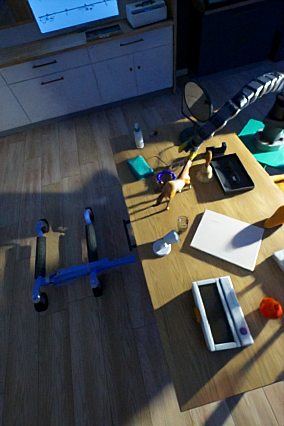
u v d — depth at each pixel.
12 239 1.840
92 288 1.412
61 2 2.049
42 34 2.243
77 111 2.659
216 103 2.516
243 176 0.977
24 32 2.196
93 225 1.696
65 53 2.106
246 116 2.329
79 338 1.372
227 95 2.576
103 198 1.959
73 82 2.334
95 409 1.176
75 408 1.189
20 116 2.487
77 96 2.463
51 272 1.635
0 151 2.526
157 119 2.489
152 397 1.175
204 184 0.984
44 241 1.668
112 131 2.471
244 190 0.930
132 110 2.647
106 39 2.071
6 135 2.685
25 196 2.090
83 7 1.998
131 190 1.017
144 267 0.810
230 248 0.800
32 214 1.959
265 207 0.884
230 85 2.679
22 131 2.692
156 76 2.498
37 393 1.245
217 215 0.880
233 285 0.739
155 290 0.761
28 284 1.606
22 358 1.350
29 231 1.862
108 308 1.447
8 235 1.867
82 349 1.337
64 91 2.385
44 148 2.455
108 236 1.742
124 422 1.134
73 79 2.310
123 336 1.348
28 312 1.496
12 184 2.202
